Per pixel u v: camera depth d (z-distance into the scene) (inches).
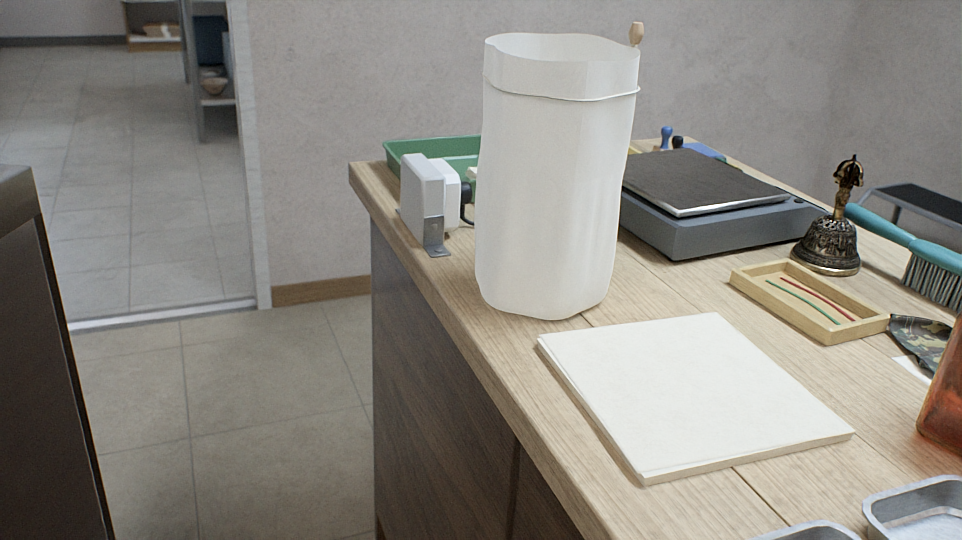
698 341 31.98
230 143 159.33
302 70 88.11
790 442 26.30
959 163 102.43
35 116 169.55
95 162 145.32
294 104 89.49
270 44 85.56
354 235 99.85
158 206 127.96
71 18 232.94
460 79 95.70
